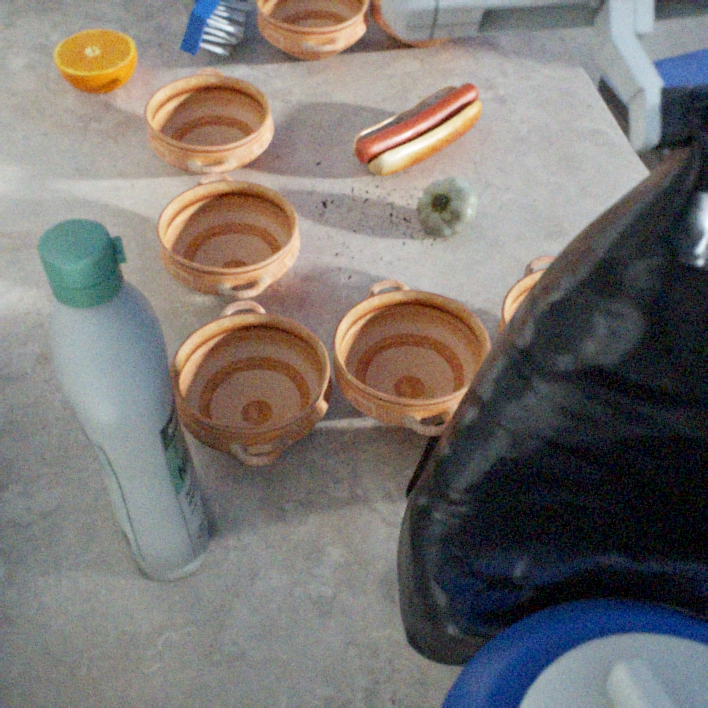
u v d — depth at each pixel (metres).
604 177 0.810
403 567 0.461
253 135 0.776
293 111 0.879
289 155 0.839
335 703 0.532
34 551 0.595
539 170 0.819
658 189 0.335
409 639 0.469
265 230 0.751
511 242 0.763
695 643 0.362
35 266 0.754
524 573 0.438
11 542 0.600
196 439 0.646
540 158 0.829
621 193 0.797
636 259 0.342
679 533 0.427
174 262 0.695
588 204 0.790
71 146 0.849
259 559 0.587
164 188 0.813
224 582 0.578
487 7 0.323
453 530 0.426
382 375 0.670
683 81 1.044
